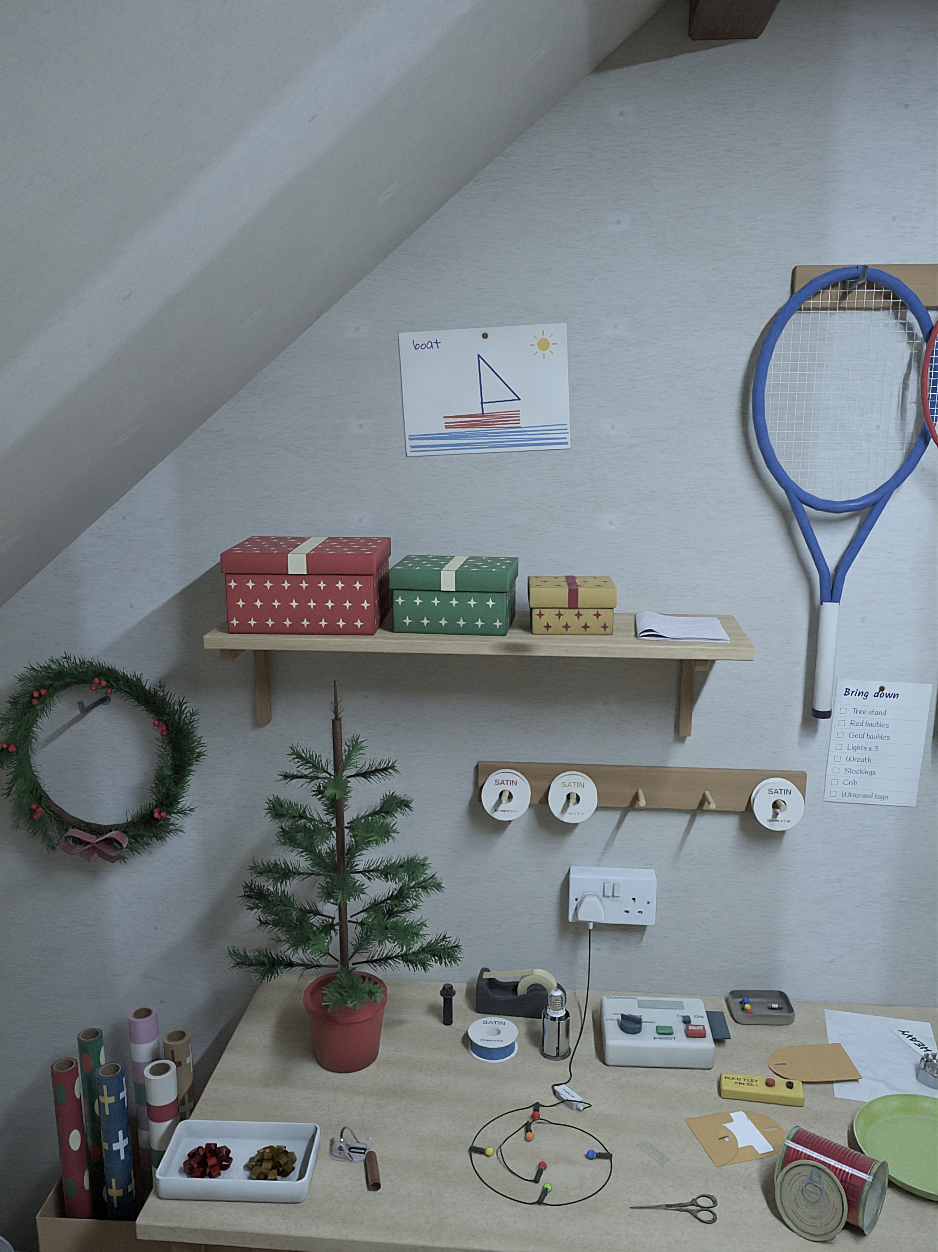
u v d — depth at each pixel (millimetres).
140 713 1864
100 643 1841
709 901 1842
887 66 1523
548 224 1615
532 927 1885
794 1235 1351
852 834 1789
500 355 1664
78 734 1884
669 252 1608
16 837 1943
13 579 1723
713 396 1649
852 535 1677
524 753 1812
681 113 1563
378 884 1895
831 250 1585
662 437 1671
